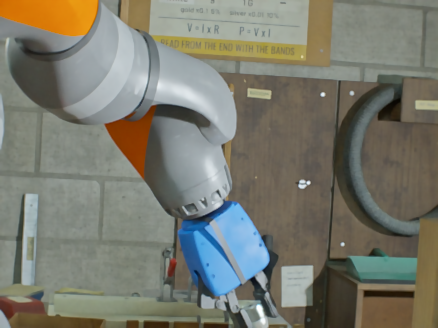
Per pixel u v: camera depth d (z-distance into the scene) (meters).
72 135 3.362
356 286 3.136
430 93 3.312
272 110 3.428
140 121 1.343
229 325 1.891
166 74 1.269
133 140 1.358
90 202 3.381
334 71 3.471
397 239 3.512
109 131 1.379
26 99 3.335
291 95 3.435
